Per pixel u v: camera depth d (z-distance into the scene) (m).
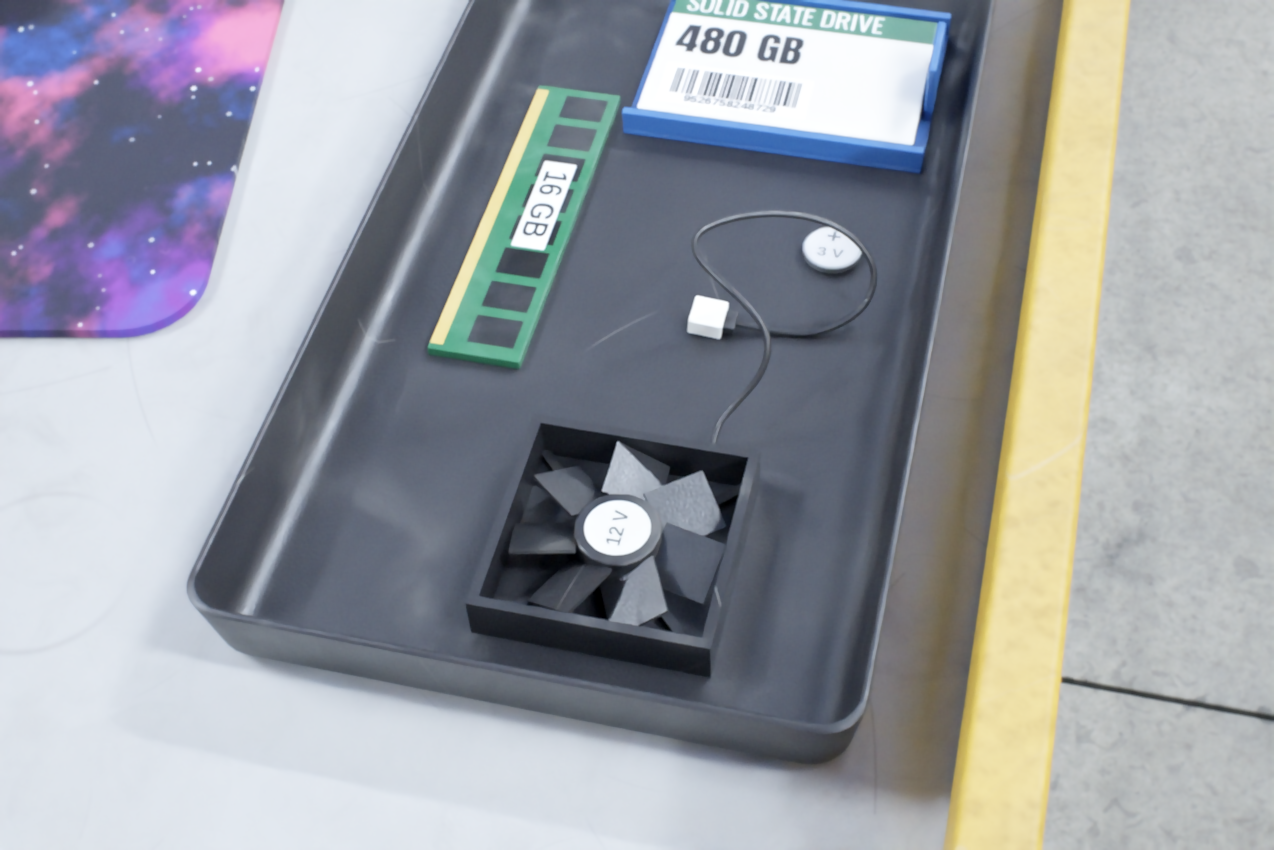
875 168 0.624
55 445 0.561
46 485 0.551
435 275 0.598
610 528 0.511
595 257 0.600
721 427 0.538
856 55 0.650
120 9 0.698
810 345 0.571
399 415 0.559
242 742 0.490
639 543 0.507
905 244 0.599
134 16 0.695
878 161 0.621
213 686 0.502
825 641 0.500
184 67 0.673
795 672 0.494
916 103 0.632
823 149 0.623
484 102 0.654
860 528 0.524
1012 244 0.603
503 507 0.515
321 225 0.621
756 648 0.499
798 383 0.561
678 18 0.668
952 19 0.676
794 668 0.494
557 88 0.653
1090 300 0.497
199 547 0.534
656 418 0.554
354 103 0.663
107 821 0.476
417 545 0.526
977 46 0.642
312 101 0.664
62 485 0.551
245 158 0.645
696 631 0.503
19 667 0.508
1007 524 0.449
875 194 0.615
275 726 0.493
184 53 0.679
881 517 0.522
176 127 0.651
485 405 0.560
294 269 0.608
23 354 0.587
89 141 0.648
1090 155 0.535
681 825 0.469
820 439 0.546
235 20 0.691
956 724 0.486
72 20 0.695
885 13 0.666
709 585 0.504
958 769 0.440
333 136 0.651
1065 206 0.522
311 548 0.527
